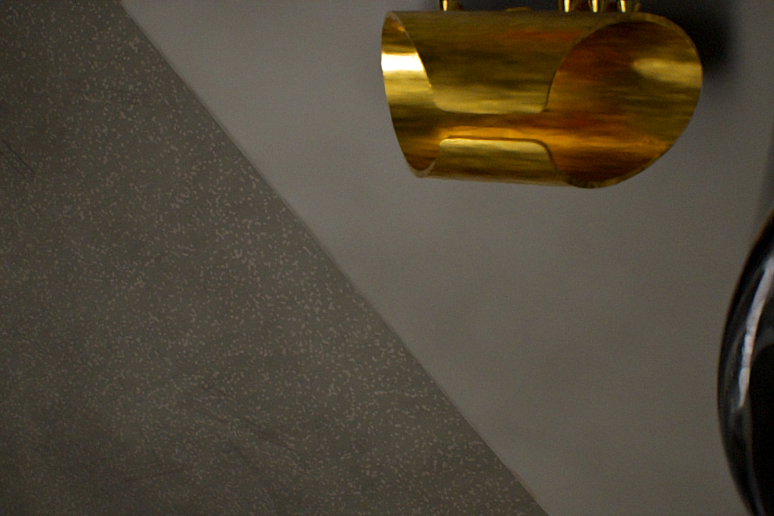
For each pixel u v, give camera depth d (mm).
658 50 108
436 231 139
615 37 108
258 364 1500
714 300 128
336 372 1448
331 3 129
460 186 134
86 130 1417
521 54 99
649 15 102
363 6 127
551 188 129
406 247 142
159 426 1660
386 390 1428
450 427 1416
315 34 132
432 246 140
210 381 1558
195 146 1355
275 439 1564
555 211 131
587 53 112
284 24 133
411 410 1428
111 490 1806
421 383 1398
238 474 1639
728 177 119
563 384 143
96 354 1637
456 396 151
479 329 144
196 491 1705
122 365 1623
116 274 1529
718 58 113
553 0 118
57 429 1783
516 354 143
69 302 1603
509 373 145
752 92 113
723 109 116
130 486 1775
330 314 1402
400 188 138
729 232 123
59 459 1827
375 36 129
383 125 134
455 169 107
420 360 151
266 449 1583
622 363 137
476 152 103
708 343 131
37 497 1925
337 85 134
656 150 110
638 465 144
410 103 123
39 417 1788
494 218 135
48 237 1552
